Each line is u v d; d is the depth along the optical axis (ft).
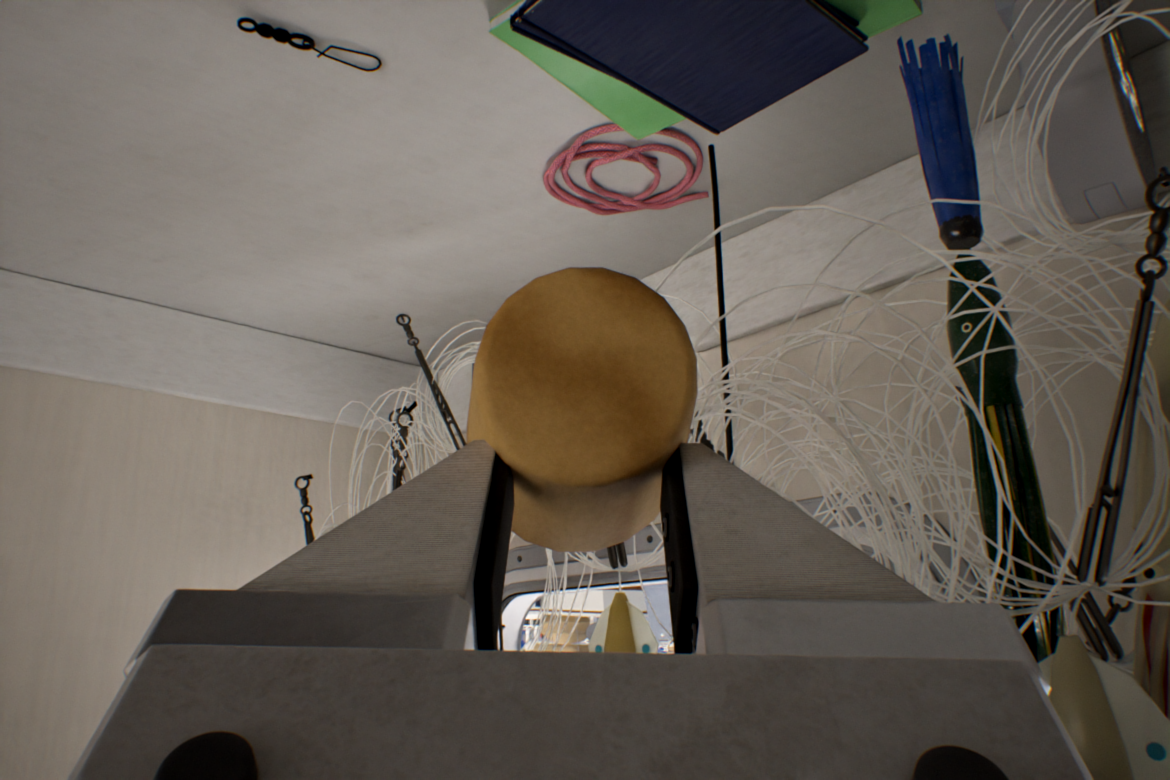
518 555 3.681
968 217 1.571
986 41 2.086
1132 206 1.797
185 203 2.783
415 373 4.286
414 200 2.778
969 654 0.265
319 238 3.020
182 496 3.501
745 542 0.327
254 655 0.218
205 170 2.599
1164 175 1.239
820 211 2.766
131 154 2.515
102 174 2.615
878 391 2.552
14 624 3.046
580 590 3.562
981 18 2.011
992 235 2.324
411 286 3.410
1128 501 2.014
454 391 4.230
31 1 1.934
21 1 1.934
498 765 0.192
